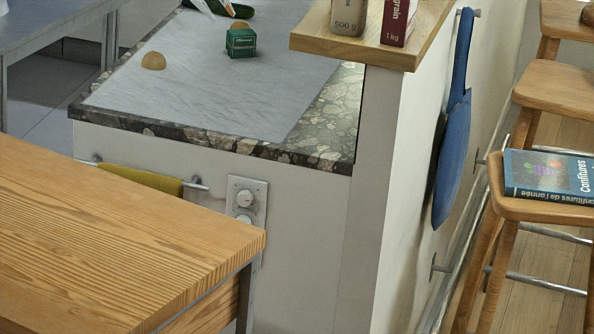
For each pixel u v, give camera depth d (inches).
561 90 147.39
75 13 141.23
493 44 179.50
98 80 127.74
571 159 130.19
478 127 181.54
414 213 136.11
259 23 143.64
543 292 170.92
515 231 124.79
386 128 114.82
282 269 122.95
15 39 133.47
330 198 118.88
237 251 96.09
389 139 115.14
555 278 174.17
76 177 103.55
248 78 130.89
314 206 119.61
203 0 136.12
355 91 130.40
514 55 215.20
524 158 129.51
